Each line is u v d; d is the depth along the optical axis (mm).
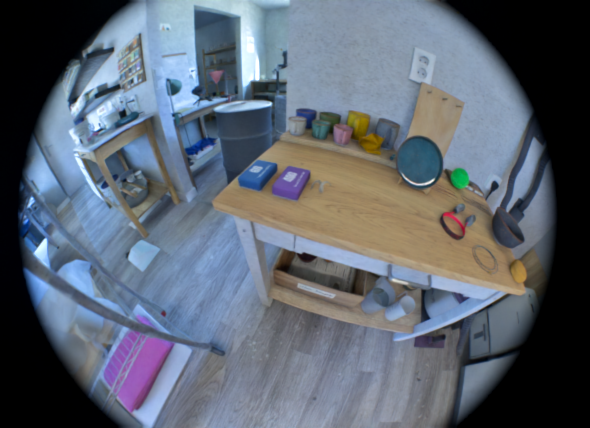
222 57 2520
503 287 180
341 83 511
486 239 278
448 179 478
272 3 1358
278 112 2040
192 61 1258
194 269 1021
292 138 539
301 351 724
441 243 276
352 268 841
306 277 808
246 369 642
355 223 309
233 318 832
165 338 347
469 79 259
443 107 360
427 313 742
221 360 660
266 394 553
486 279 202
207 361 644
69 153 1335
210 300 891
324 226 302
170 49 934
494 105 251
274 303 909
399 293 739
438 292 685
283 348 734
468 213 349
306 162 457
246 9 1313
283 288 777
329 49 427
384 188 393
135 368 354
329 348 732
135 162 1423
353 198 359
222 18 1745
